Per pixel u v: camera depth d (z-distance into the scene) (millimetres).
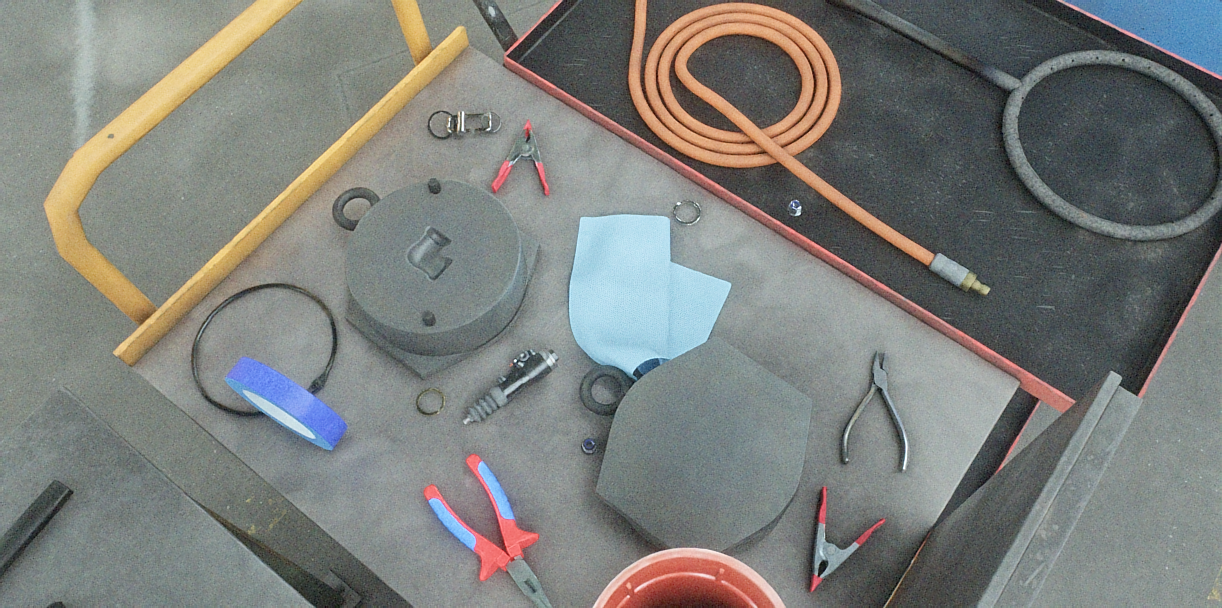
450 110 1129
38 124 2122
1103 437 545
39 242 1985
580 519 910
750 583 732
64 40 2229
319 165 1062
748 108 1135
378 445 947
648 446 867
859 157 1101
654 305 999
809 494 916
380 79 2158
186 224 1997
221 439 953
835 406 955
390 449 945
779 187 1085
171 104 886
